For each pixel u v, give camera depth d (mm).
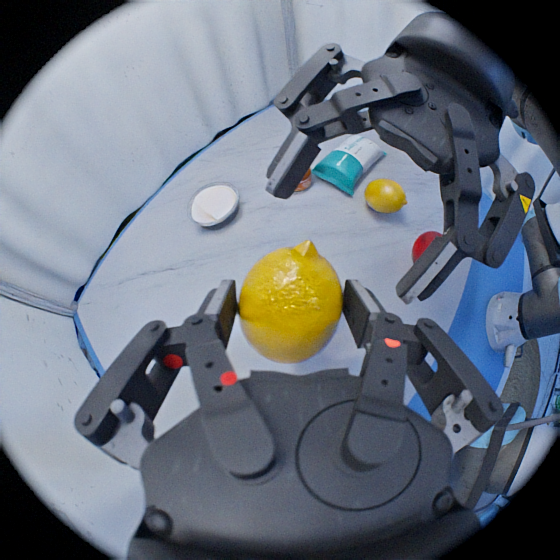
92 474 117
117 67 135
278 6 173
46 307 268
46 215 209
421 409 242
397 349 57
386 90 55
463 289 285
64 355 261
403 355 54
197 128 395
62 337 292
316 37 268
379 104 63
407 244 322
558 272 88
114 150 267
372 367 52
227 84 355
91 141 212
